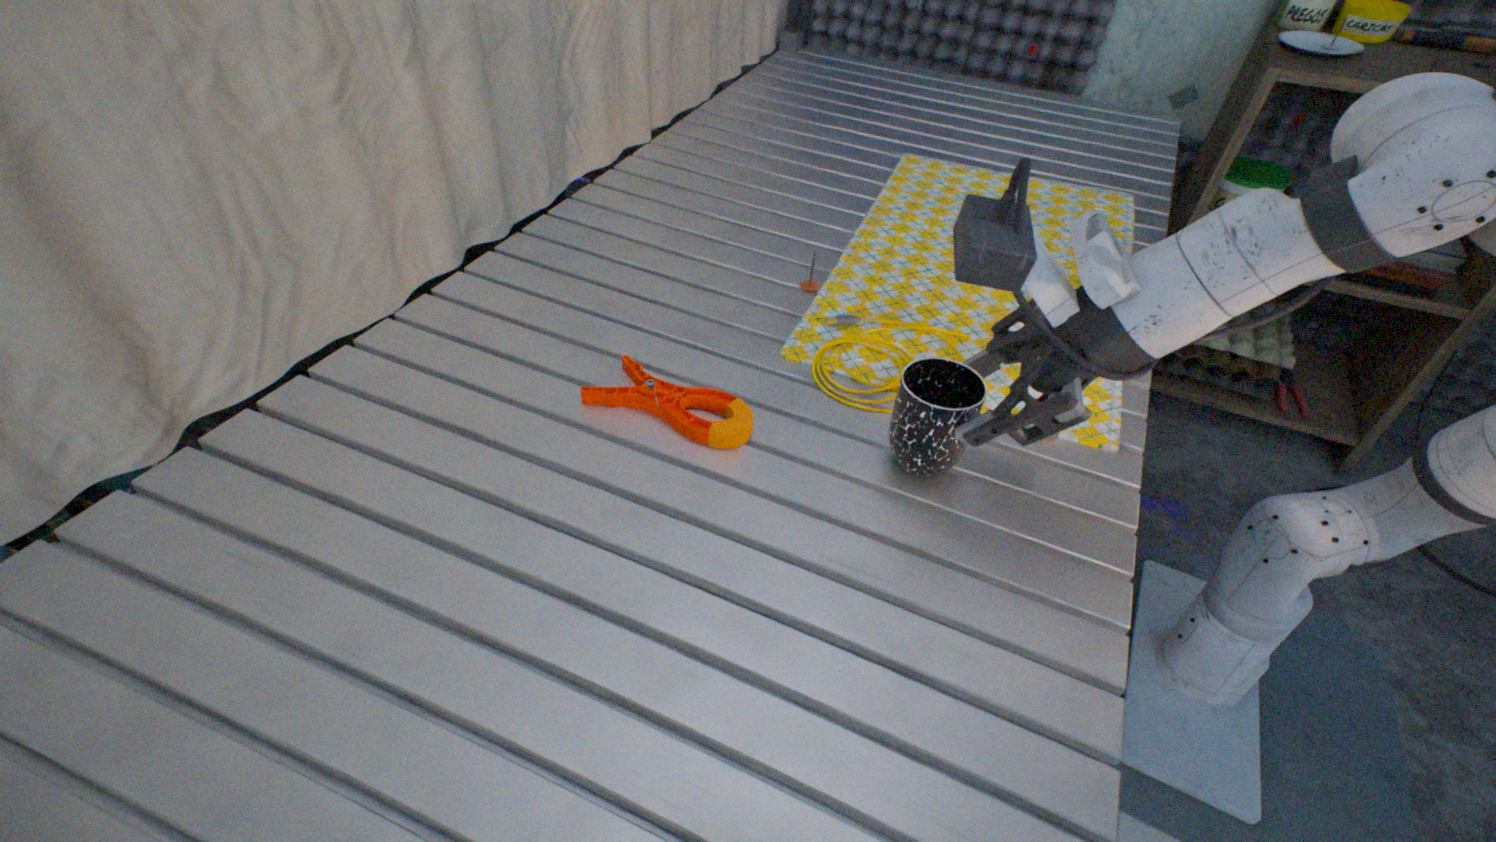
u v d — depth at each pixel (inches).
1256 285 20.69
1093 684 23.26
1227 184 69.30
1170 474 72.49
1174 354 77.47
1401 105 18.89
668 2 47.12
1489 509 28.48
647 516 26.20
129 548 24.02
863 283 38.15
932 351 34.27
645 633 23.32
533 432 28.86
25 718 20.21
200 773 19.42
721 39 55.86
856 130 52.98
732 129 51.64
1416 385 67.35
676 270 38.13
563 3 38.95
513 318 34.19
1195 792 38.18
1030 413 23.59
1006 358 27.02
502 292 35.55
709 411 30.46
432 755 19.96
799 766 20.34
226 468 26.57
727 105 54.68
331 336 31.87
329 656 21.83
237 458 27.15
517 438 28.56
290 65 26.64
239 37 25.13
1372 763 40.56
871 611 24.02
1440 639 61.23
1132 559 26.42
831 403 31.37
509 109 37.28
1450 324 65.05
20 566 23.38
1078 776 20.79
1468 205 17.92
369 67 29.74
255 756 19.76
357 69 29.23
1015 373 33.47
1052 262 22.66
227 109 25.52
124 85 22.65
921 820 19.62
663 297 36.26
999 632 23.83
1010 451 30.39
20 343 22.61
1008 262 21.19
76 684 20.90
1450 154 17.59
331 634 22.27
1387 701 43.23
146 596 22.86
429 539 25.27
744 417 29.22
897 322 35.52
